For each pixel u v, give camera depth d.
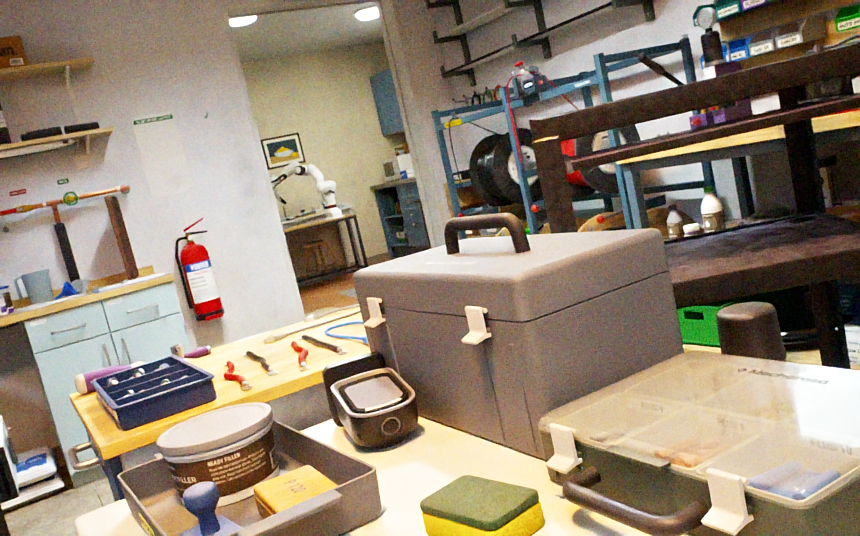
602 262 0.768
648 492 0.596
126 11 3.995
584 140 3.363
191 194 4.161
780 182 3.096
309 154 9.105
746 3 2.835
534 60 4.166
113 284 3.793
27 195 3.791
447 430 0.912
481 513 0.615
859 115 2.064
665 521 0.533
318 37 8.304
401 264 1.006
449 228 0.975
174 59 4.110
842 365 2.112
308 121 9.094
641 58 2.717
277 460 0.881
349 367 0.998
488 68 4.529
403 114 4.918
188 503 0.719
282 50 8.567
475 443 0.851
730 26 3.083
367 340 1.061
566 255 0.768
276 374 1.128
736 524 0.504
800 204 2.060
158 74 4.073
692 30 3.262
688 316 2.981
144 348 3.551
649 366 0.799
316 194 9.152
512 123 3.358
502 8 4.056
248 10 4.345
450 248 0.988
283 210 8.965
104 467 1.130
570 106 4.020
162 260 4.094
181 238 4.037
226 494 0.824
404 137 9.691
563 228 1.605
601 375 0.769
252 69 8.773
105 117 3.954
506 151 3.931
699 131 1.533
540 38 4.012
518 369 0.752
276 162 8.907
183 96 4.135
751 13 2.991
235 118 4.267
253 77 8.780
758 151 2.382
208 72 4.195
